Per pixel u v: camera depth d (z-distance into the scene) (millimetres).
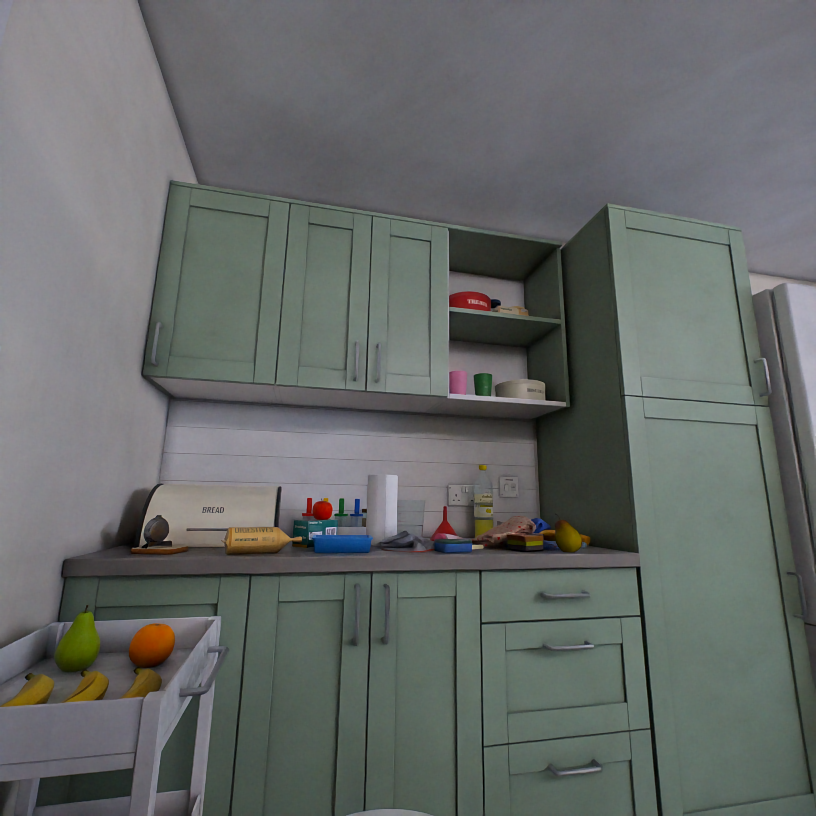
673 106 1476
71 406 989
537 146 1650
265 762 1018
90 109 989
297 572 1098
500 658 1184
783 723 1350
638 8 1187
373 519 1420
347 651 1104
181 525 1283
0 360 755
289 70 1374
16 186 767
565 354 1762
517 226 2127
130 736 550
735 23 1220
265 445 1719
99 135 1035
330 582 1127
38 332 854
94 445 1107
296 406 1776
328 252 1609
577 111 1501
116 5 1076
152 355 1359
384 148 1671
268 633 1073
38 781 836
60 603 996
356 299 1588
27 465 846
